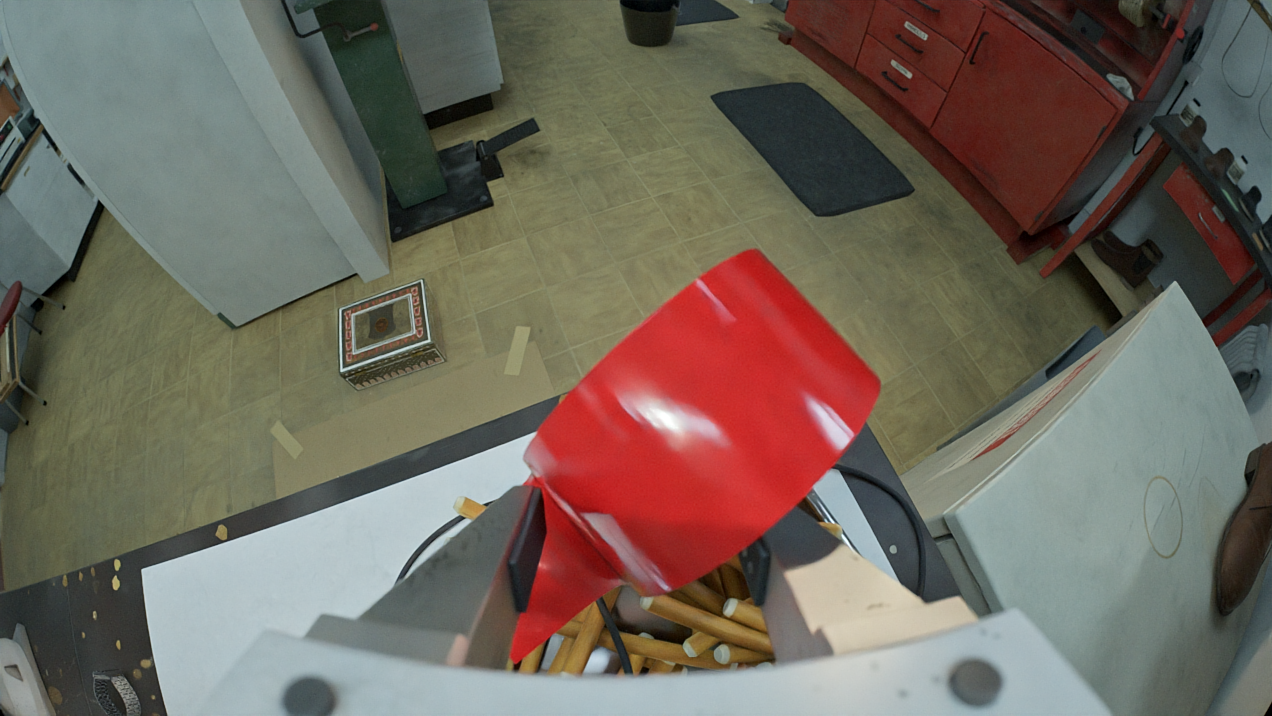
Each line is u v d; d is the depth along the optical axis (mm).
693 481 90
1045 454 290
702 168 1756
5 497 896
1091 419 302
